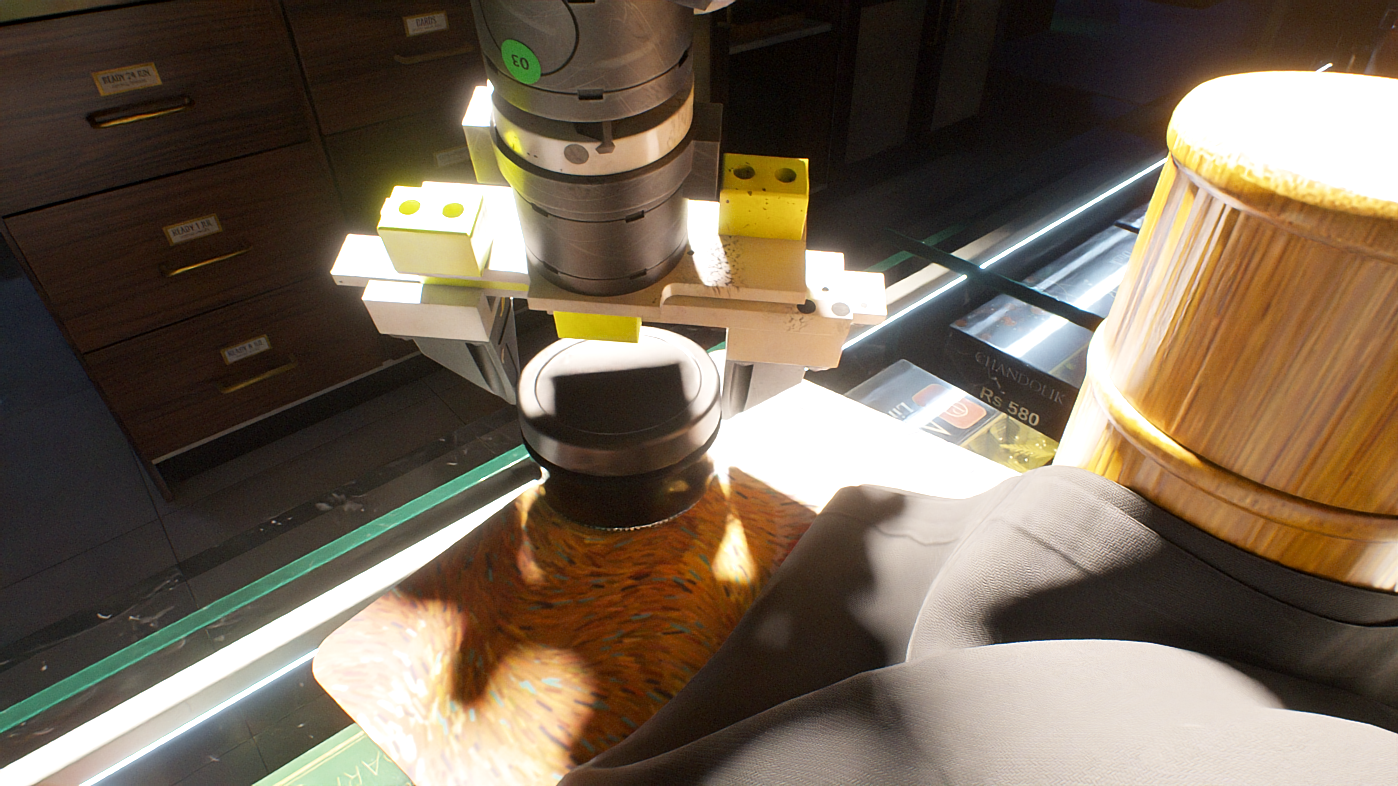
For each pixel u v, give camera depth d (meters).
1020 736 0.142
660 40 0.186
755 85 2.392
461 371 0.321
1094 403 0.192
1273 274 0.138
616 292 0.251
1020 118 3.341
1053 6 3.606
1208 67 3.174
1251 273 0.142
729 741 0.164
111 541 1.457
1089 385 0.198
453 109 1.536
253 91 1.288
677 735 0.224
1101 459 0.189
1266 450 0.152
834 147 2.404
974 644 0.198
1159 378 0.167
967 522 0.250
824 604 0.267
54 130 1.135
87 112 1.152
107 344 1.316
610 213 0.222
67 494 1.557
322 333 1.571
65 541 1.457
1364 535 0.150
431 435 1.698
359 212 1.506
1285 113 0.154
